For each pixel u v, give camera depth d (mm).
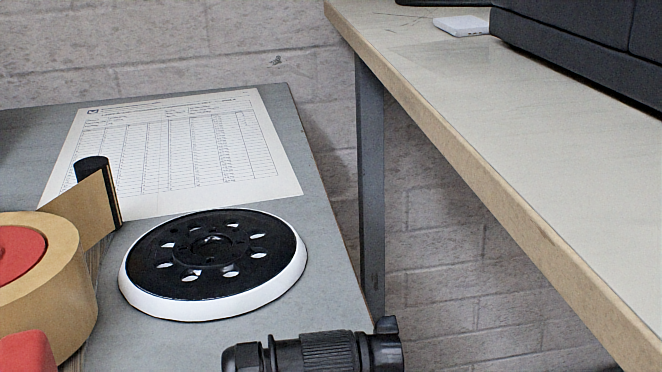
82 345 327
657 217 233
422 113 376
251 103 690
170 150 577
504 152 295
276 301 361
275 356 272
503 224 272
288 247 393
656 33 308
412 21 578
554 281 230
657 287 194
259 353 280
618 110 340
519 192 257
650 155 284
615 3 334
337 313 348
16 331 287
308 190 490
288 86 750
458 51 470
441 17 589
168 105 699
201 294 351
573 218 236
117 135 620
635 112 336
